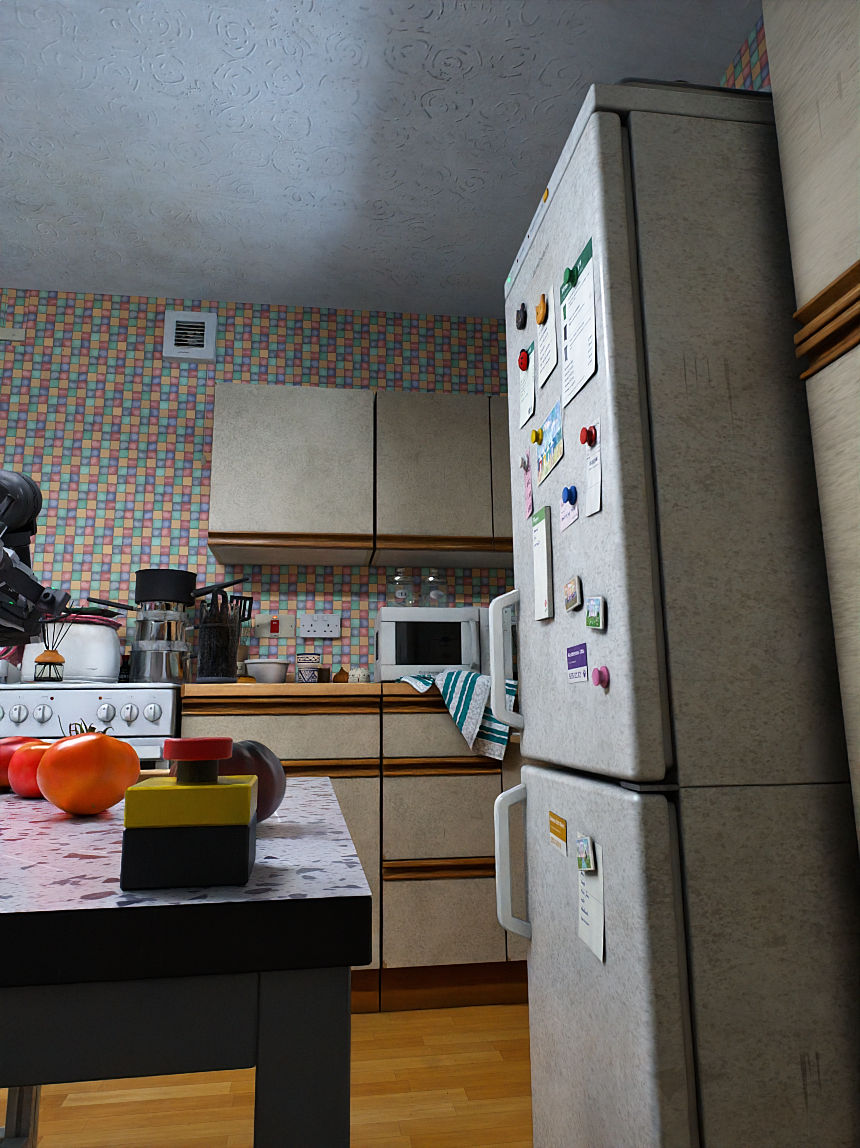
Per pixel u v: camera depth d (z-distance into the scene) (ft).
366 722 7.064
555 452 4.097
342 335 9.817
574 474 3.800
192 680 8.740
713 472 3.346
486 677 7.354
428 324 10.018
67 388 9.183
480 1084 5.429
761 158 3.711
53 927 1.189
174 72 6.207
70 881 1.399
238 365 9.542
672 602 3.202
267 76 6.257
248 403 8.405
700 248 3.561
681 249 3.545
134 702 6.605
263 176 7.426
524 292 4.807
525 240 4.820
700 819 3.041
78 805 2.245
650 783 3.118
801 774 3.137
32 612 3.747
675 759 3.092
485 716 7.116
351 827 6.868
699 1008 2.900
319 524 8.257
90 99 6.470
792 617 3.266
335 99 6.500
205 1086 5.440
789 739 3.158
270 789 1.967
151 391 9.318
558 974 3.924
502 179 7.504
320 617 8.988
